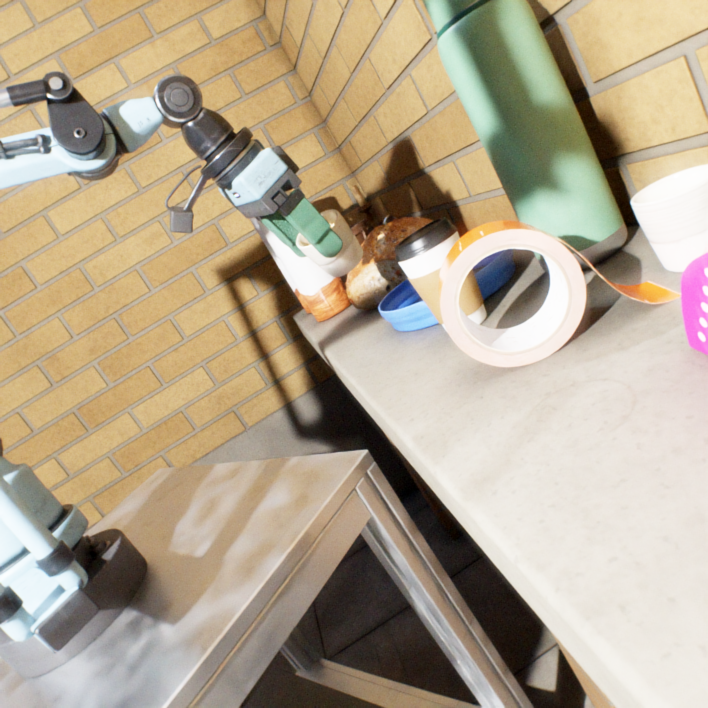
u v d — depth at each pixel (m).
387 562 0.541
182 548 0.531
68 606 0.338
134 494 0.794
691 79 0.377
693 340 0.276
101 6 1.148
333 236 0.569
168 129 1.230
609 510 0.215
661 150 0.446
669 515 0.196
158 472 0.834
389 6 0.703
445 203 0.930
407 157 0.963
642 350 0.311
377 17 0.754
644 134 0.449
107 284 1.259
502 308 0.510
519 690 0.617
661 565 0.179
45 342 1.244
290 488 0.528
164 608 0.440
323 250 0.566
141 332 1.297
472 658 0.565
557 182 0.451
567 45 0.468
